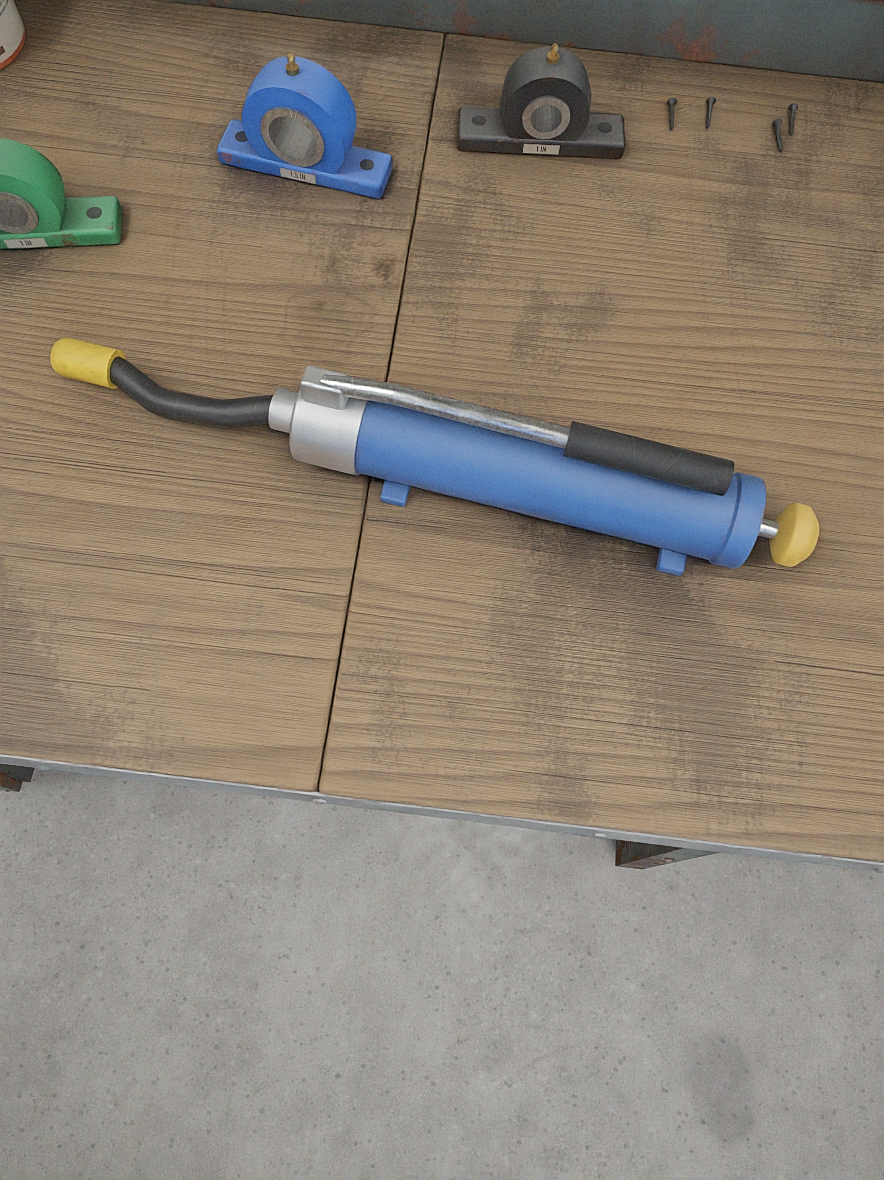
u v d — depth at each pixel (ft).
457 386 2.054
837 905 4.380
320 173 2.231
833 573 1.903
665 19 2.401
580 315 2.146
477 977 4.195
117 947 4.189
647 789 1.711
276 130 2.183
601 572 1.884
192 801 4.461
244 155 2.242
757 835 1.685
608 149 2.315
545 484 1.762
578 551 1.902
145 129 2.330
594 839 4.460
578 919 4.311
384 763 1.712
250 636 1.801
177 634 1.797
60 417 1.983
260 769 1.698
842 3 2.307
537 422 1.686
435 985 4.175
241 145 2.250
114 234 2.142
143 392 1.877
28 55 2.420
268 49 2.464
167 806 4.447
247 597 1.833
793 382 2.093
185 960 4.178
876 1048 4.140
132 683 1.754
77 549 1.861
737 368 2.102
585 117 2.232
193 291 2.132
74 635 1.788
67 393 2.008
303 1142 3.912
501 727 1.747
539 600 1.854
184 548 1.871
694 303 2.173
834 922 4.349
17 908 4.239
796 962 4.272
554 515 1.809
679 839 1.692
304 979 4.165
